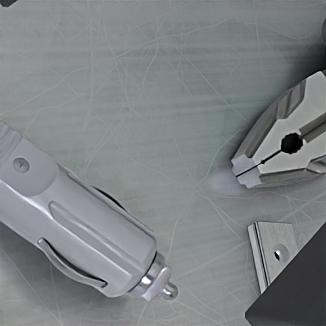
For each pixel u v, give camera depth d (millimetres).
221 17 286
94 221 199
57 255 203
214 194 251
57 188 197
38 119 228
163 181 242
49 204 197
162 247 232
